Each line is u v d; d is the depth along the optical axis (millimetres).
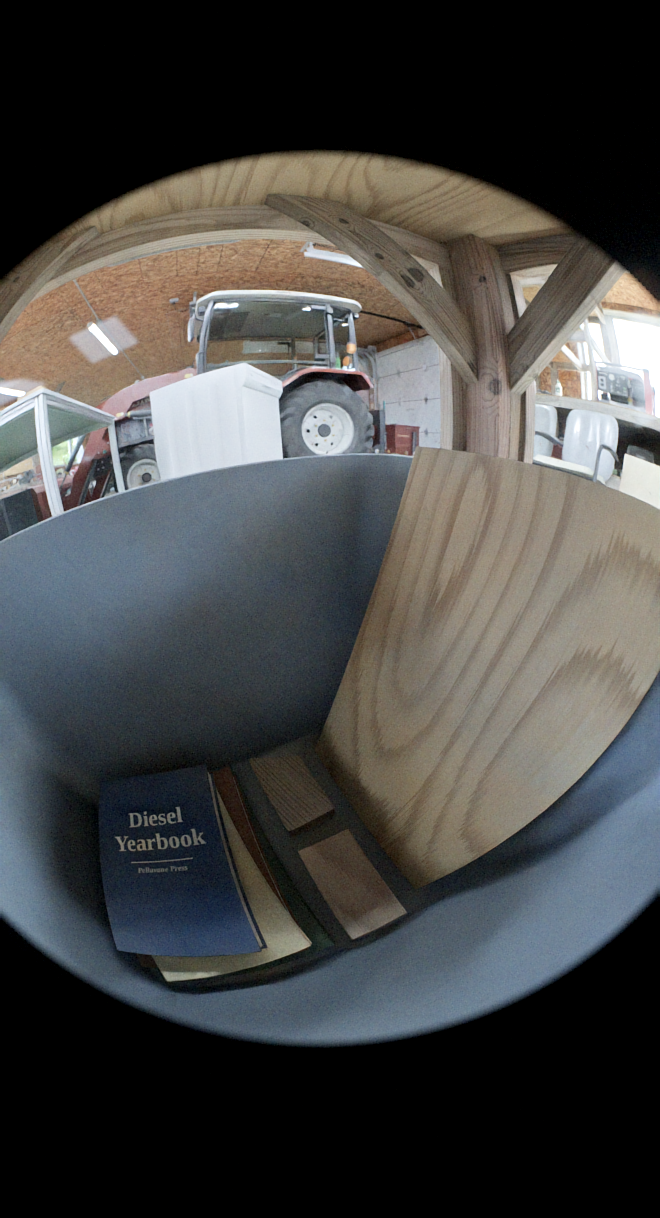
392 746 257
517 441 415
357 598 355
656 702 84
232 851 205
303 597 319
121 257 124
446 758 202
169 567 240
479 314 287
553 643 139
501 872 145
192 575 253
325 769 360
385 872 223
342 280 1807
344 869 209
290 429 2237
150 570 232
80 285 677
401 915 152
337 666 384
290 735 396
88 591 207
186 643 273
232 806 266
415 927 132
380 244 197
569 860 79
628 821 56
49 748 213
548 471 135
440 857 182
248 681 326
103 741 257
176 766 321
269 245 1067
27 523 1200
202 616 272
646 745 83
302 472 266
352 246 202
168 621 256
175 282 1342
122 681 250
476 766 176
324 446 2566
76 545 189
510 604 167
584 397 1570
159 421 1282
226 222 135
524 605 158
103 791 219
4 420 483
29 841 96
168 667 272
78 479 1857
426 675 229
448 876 202
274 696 353
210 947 93
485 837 151
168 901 128
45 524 166
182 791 241
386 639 272
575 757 112
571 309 141
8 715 169
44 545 171
